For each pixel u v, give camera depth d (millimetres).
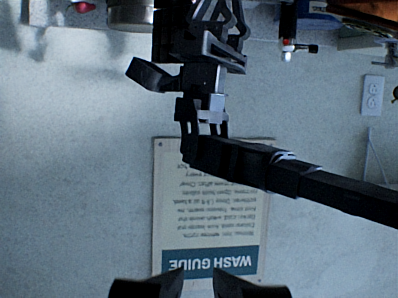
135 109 891
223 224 983
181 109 436
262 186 369
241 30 443
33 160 859
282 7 677
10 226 872
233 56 447
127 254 948
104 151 892
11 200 863
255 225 1004
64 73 842
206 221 971
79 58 844
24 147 850
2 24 794
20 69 819
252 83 943
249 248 1013
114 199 917
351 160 1045
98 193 906
